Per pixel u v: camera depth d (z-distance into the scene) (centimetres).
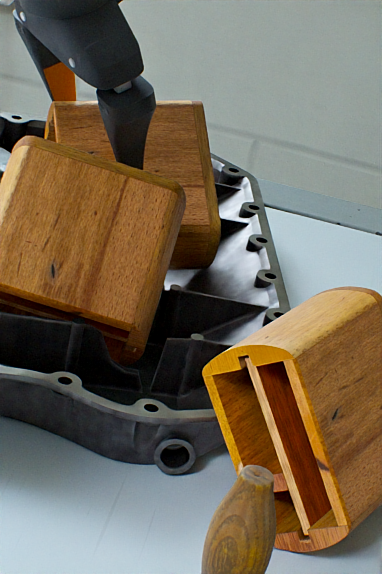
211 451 84.9
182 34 155.9
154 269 87.3
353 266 110.5
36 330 86.0
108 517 77.4
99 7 88.9
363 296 80.9
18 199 87.3
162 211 88.9
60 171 88.7
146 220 88.4
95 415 80.3
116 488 79.9
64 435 82.8
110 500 78.8
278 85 156.5
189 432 81.2
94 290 85.8
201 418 79.6
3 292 87.5
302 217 116.7
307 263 109.4
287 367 74.1
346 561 78.0
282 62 155.4
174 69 157.6
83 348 86.7
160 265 87.9
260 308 93.3
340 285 107.3
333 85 155.5
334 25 152.9
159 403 79.9
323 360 75.8
